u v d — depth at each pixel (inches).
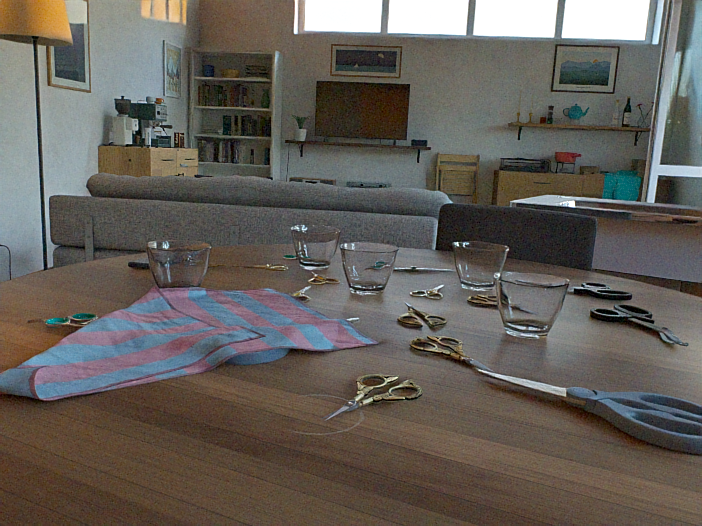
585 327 32.41
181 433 18.60
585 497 16.17
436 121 252.25
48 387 20.82
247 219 113.63
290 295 35.19
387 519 14.79
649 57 238.64
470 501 15.72
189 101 249.33
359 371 24.46
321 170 261.37
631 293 39.56
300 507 15.11
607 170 247.92
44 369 22.19
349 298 36.15
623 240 65.54
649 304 38.32
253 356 24.53
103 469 16.39
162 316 30.27
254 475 16.45
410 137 254.62
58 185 164.87
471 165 253.78
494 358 26.80
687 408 21.55
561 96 244.92
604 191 232.05
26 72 148.60
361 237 111.76
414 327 30.89
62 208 117.52
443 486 16.37
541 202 71.28
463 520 14.90
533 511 15.42
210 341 25.40
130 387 21.82
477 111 249.68
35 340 26.24
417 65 249.18
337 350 26.76
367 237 111.63
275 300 34.33
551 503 15.81
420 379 23.92
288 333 27.01
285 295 35.16
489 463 17.70
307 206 114.84
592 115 244.85
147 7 209.03
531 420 20.71
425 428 19.73
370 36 249.28
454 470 17.21
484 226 57.64
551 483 16.78
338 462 17.34
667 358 27.95
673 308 37.58
